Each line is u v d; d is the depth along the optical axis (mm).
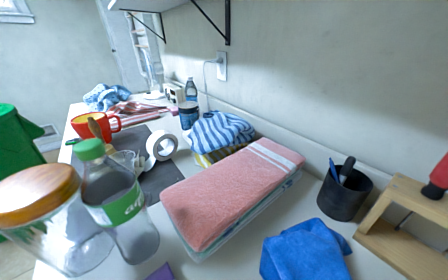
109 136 634
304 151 484
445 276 269
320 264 272
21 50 1709
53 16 1747
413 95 291
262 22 482
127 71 1733
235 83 666
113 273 284
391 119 324
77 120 596
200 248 251
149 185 454
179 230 274
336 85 381
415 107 293
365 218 314
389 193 270
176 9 854
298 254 284
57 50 1861
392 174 350
